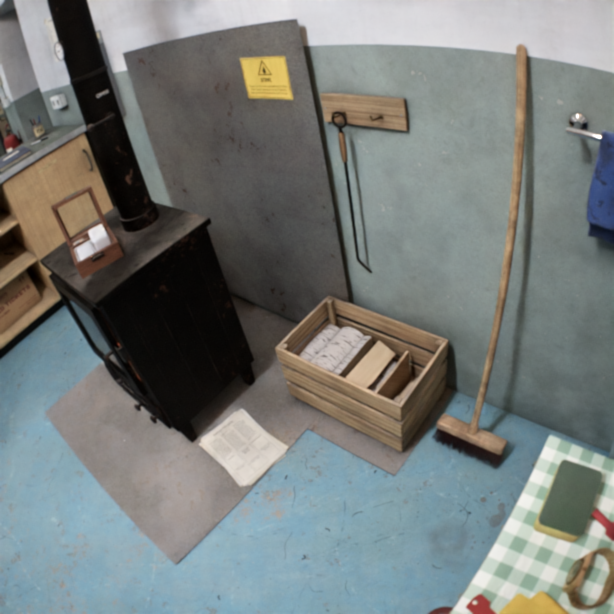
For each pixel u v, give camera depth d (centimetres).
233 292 226.9
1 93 319.7
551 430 140.9
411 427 145.5
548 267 109.0
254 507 143.5
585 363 116.3
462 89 96.1
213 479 154.2
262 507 143.0
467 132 102.6
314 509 139.4
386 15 95.2
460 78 94.5
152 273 132.0
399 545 123.6
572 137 84.3
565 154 88.0
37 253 230.8
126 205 138.8
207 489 151.2
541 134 89.4
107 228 139.3
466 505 128.8
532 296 117.9
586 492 43.3
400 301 156.6
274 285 197.8
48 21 194.6
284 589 118.5
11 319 238.2
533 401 140.1
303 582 119.5
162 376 146.2
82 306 130.3
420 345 155.8
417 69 100.3
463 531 122.1
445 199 119.6
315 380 164.7
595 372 115.2
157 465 162.1
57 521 145.1
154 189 224.6
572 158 87.3
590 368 115.9
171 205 222.5
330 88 120.9
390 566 118.7
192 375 156.6
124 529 141.3
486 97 93.2
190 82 151.7
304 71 118.8
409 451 149.2
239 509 143.6
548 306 115.7
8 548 134.4
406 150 118.2
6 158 216.7
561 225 99.4
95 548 135.3
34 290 247.6
